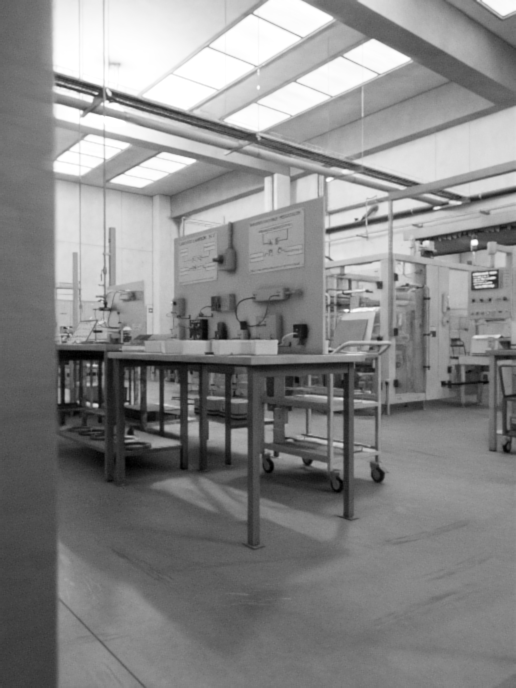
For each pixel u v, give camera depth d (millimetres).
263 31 9055
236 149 7751
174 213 19032
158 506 3090
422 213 11699
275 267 2989
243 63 10092
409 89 11149
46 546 337
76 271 7859
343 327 7454
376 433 3658
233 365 3645
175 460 4299
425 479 3697
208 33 9128
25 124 327
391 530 2692
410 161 11922
